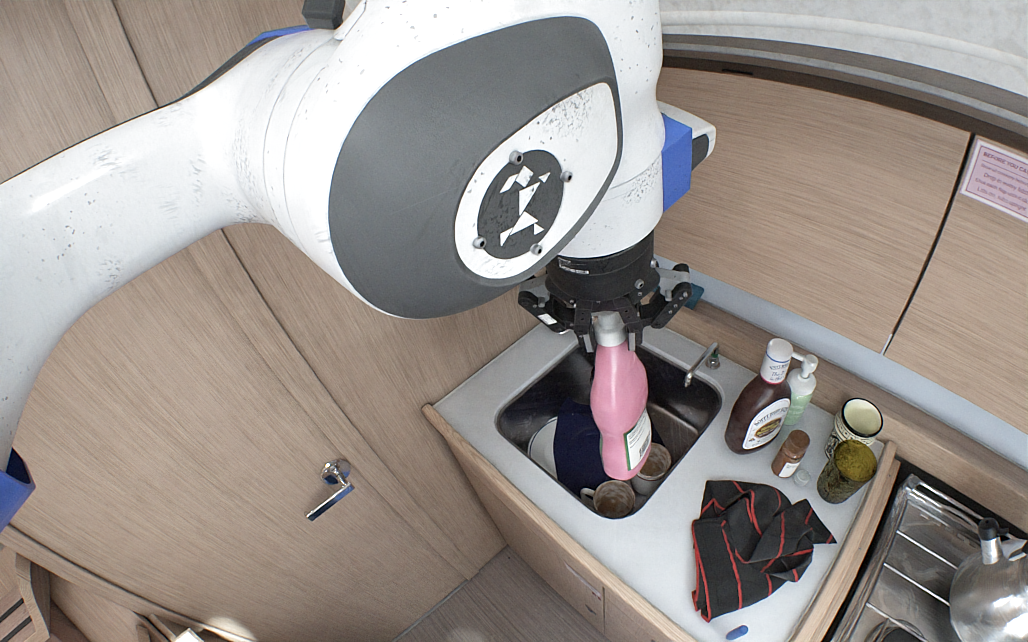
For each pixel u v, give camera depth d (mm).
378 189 90
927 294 399
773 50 388
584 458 937
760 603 505
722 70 477
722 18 220
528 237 122
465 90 88
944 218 351
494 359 983
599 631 1217
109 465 465
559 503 701
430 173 90
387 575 1078
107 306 407
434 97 86
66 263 105
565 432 998
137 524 523
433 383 888
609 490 821
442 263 107
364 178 89
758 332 853
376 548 993
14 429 83
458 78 88
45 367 362
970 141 284
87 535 456
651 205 203
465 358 923
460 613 1336
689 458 714
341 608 999
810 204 478
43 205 91
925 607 434
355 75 87
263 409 636
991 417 491
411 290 113
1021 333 306
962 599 368
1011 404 343
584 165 122
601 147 125
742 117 483
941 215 342
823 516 571
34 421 363
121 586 521
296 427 696
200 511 608
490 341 955
